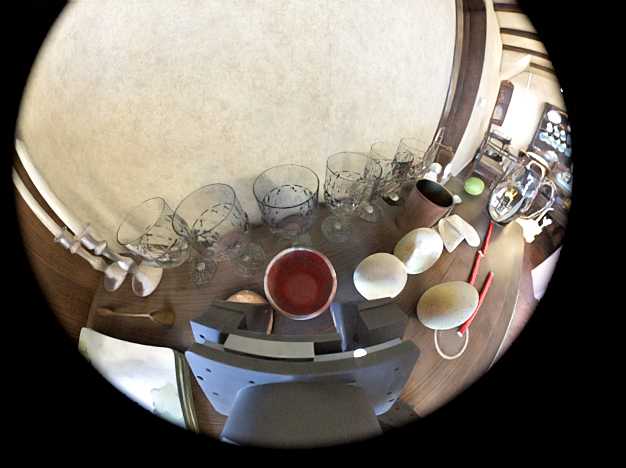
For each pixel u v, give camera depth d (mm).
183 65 115
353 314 55
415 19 148
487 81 460
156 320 85
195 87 136
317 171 286
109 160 119
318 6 120
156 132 141
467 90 548
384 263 114
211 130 173
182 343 81
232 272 195
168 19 75
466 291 53
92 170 106
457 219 194
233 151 202
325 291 138
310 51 157
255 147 211
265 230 272
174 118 144
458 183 302
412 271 134
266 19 117
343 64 180
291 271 182
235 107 169
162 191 186
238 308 55
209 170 203
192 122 157
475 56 363
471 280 90
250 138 201
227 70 140
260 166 233
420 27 161
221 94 153
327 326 120
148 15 60
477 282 83
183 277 174
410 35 170
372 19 143
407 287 138
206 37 108
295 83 178
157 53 93
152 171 163
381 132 293
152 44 84
